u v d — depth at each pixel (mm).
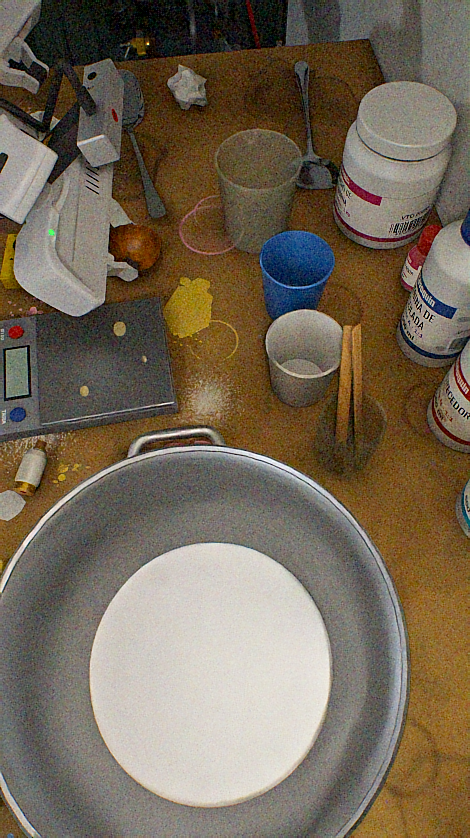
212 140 744
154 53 998
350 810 270
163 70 804
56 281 517
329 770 338
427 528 527
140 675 470
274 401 582
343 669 424
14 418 551
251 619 488
